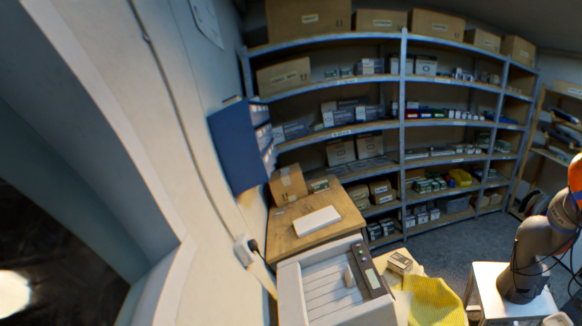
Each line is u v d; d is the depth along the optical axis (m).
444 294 0.773
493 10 0.641
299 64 0.580
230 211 0.451
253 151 0.434
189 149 0.190
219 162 0.366
